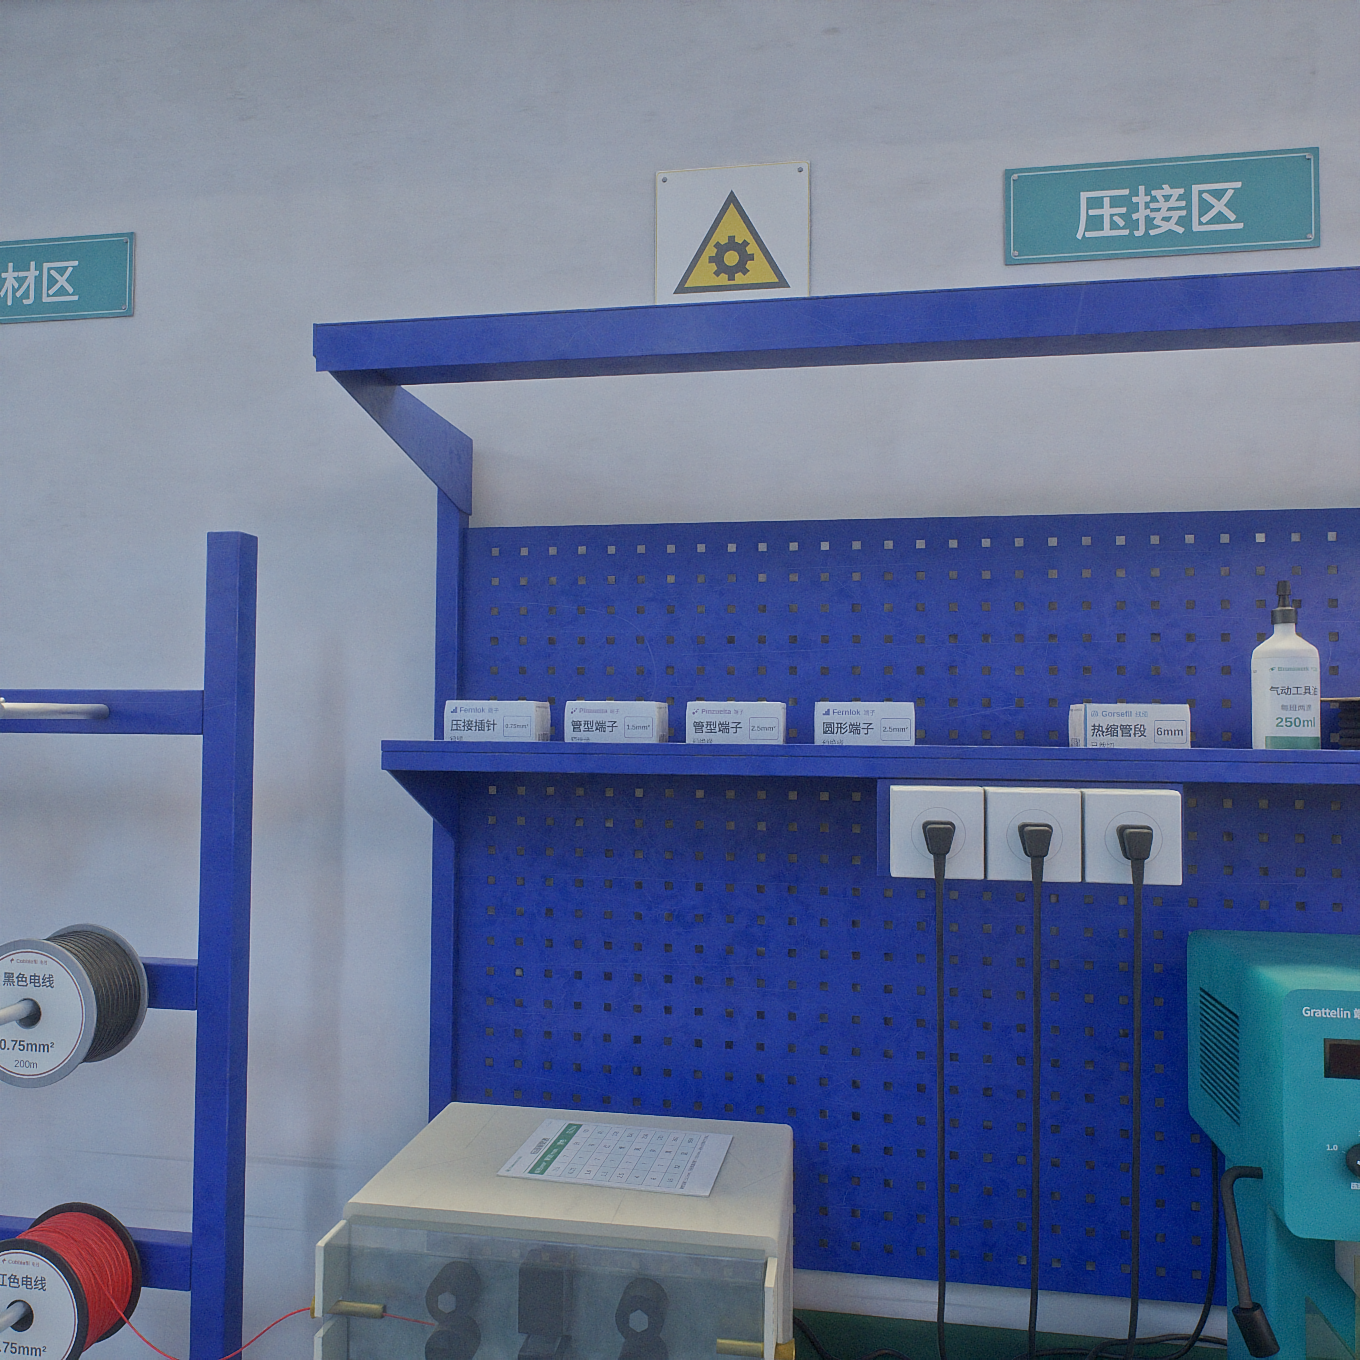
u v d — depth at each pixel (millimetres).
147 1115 1474
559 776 1350
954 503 1329
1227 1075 1005
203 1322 1151
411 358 976
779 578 1314
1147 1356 1212
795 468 1362
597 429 1405
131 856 1491
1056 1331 1278
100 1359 1472
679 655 1331
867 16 1367
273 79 1496
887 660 1290
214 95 1510
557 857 1347
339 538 1457
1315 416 1266
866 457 1348
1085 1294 1274
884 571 1295
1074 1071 1241
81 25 1548
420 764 1130
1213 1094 1042
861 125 1364
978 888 1265
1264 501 1272
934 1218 1260
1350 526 1214
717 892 1313
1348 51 1274
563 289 1419
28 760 1521
